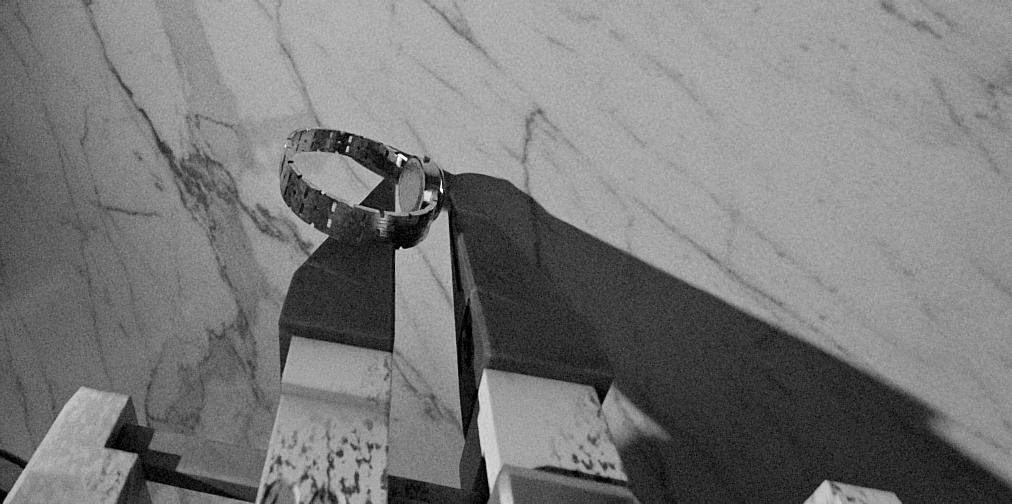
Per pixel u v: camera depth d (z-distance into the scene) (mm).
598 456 68
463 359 98
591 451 68
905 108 129
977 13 128
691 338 136
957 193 124
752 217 135
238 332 172
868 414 123
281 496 64
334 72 175
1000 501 115
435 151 162
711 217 138
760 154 137
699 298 136
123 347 184
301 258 170
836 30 136
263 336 170
